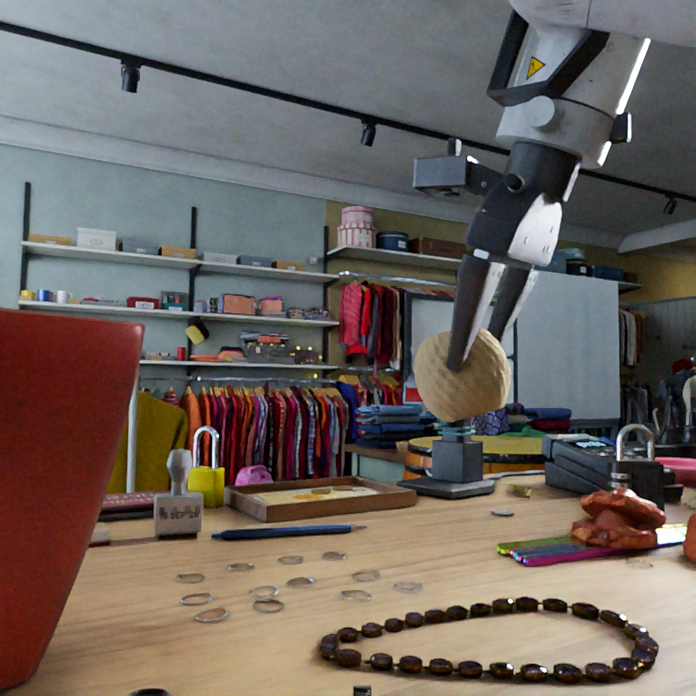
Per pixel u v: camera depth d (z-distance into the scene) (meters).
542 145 0.406
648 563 0.474
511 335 5.414
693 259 7.964
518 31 0.410
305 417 4.716
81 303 4.236
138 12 2.997
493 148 4.603
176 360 4.639
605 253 7.209
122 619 0.353
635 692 0.275
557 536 0.563
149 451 1.863
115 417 0.284
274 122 4.234
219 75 3.599
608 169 5.062
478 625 0.350
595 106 0.386
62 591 0.276
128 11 2.990
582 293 4.291
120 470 1.816
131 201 4.687
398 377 5.303
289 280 5.274
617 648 0.321
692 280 7.979
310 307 5.355
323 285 5.424
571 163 0.409
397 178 5.343
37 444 0.256
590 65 0.379
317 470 4.758
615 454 0.782
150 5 2.940
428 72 3.535
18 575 0.258
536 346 4.032
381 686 0.278
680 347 6.787
